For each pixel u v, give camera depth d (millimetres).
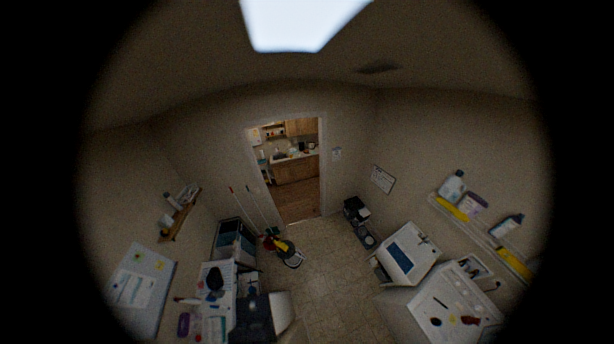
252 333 332
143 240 311
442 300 365
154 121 464
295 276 1379
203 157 878
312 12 101
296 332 528
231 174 1116
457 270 425
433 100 593
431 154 778
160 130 532
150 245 350
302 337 552
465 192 518
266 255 1654
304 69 598
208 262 795
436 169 758
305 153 2966
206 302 482
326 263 1538
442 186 657
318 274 1398
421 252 883
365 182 1965
